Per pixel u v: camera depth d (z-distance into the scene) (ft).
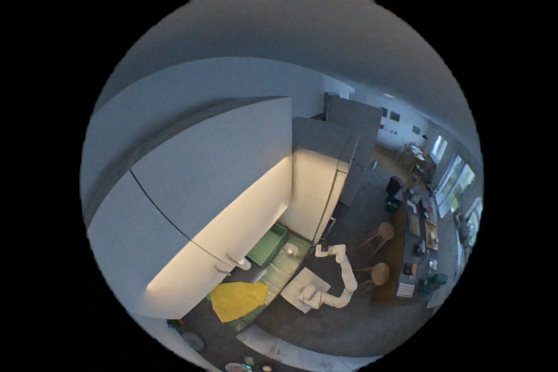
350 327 2.485
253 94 2.271
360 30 0.359
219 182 1.155
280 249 3.759
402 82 1.387
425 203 3.873
